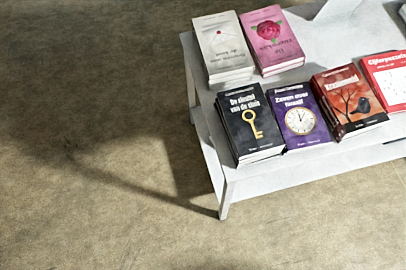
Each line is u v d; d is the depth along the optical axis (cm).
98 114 190.6
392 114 111.3
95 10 219.4
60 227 166.6
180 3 221.9
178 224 166.8
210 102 113.7
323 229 166.0
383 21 126.3
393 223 167.4
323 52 121.4
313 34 124.5
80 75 200.6
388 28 125.0
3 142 184.0
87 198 172.0
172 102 193.6
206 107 113.0
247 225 166.6
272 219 167.8
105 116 190.1
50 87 197.3
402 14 125.2
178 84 198.3
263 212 169.1
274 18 119.8
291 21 126.9
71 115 190.3
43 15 217.4
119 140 184.4
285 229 165.9
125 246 163.0
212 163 158.0
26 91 196.2
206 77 113.8
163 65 203.5
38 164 179.2
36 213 169.4
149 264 159.8
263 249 162.3
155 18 217.2
